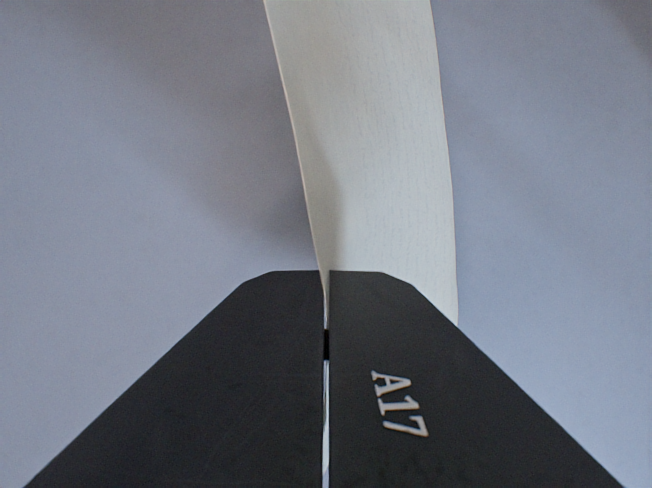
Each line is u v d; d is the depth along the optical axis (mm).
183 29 220
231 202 232
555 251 237
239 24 220
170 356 70
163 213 233
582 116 228
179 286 238
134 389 63
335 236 99
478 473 51
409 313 81
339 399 62
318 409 60
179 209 233
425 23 182
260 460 53
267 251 236
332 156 98
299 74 84
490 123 228
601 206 234
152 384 64
